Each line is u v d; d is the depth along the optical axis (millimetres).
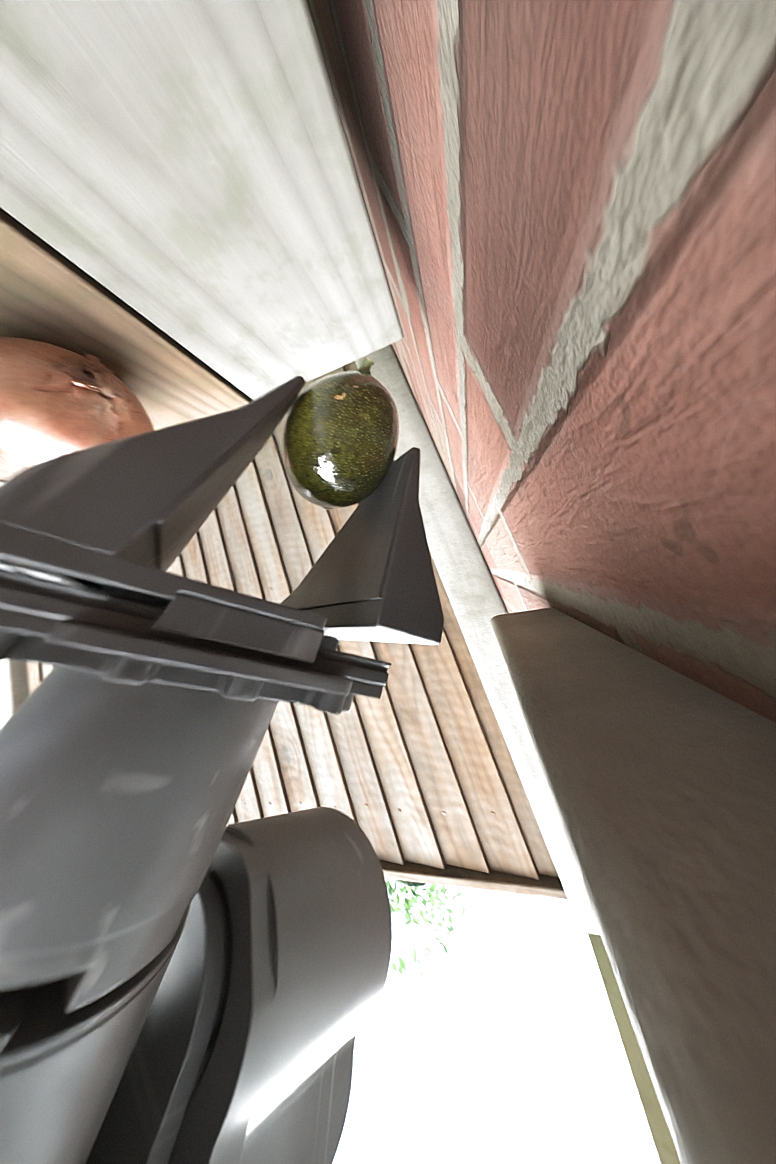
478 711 634
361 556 90
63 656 51
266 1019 62
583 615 119
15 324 130
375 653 717
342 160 100
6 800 50
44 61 73
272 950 70
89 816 51
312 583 113
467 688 645
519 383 87
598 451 62
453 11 51
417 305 194
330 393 84
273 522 852
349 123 168
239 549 876
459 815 620
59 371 122
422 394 452
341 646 749
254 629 55
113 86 78
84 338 142
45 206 97
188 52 76
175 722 60
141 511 52
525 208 54
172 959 71
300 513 824
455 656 659
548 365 68
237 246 118
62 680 63
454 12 51
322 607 97
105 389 131
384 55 85
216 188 101
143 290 127
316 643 60
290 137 93
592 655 88
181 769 59
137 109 83
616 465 58
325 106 88
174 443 59
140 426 153
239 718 69
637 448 51
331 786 718
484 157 59
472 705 631
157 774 56
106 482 51
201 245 116
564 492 88
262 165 98
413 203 115
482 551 605
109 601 51
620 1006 1952
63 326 135
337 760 716
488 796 608
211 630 52
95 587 68
